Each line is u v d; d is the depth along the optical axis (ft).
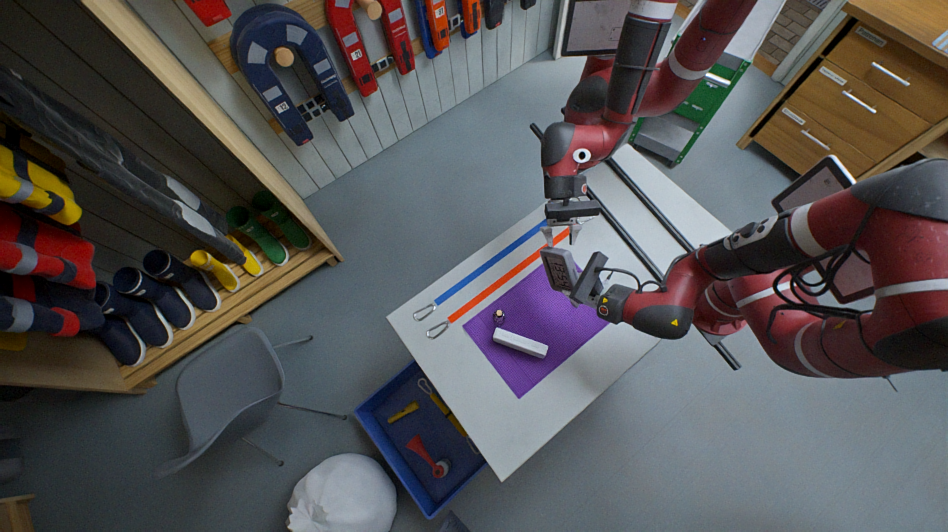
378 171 8.074
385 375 6.514
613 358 3.725
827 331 1.966
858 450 5.844
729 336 6.547
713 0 2.570
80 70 4.315
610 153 3.054
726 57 5.562
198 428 4.866
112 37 4.281
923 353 1.419
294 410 6.358
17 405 6.552
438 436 6.119
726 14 2.513
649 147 7.684
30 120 3.168
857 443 5.880
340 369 6.579
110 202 5.560
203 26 4.717
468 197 7.758
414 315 3.930
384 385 5.752
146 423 6.367
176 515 5.854
